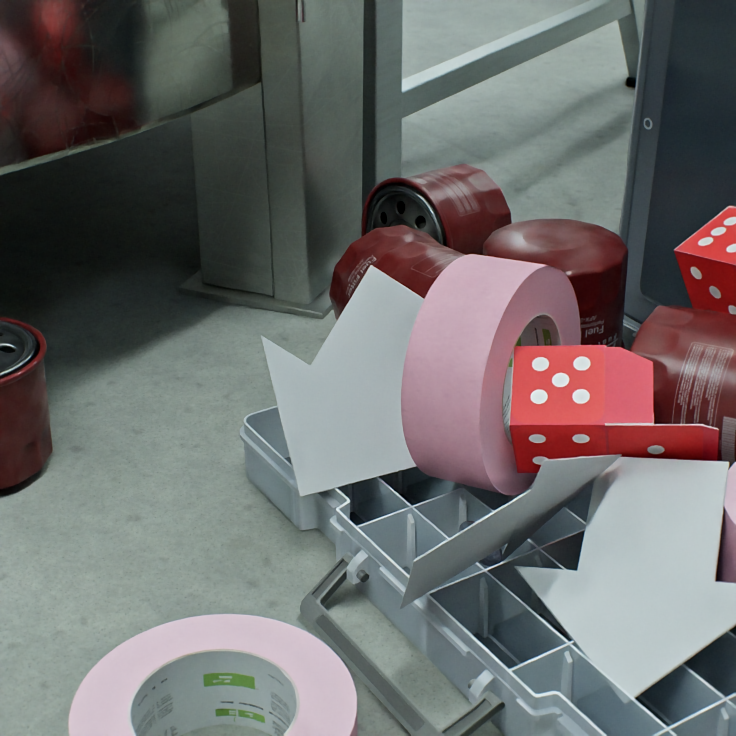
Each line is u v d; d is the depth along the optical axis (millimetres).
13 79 822
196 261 1176
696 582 670
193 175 1358
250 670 661
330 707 623
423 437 740
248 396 970
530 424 714
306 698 629
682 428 701
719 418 741
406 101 1196
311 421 790
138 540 819
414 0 1982
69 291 1124
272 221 1061
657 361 763
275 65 994
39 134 848
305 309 1079
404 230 993
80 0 837
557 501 713
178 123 1499
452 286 740
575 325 805
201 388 981
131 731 611
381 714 688
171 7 897
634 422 704
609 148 1424
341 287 981
